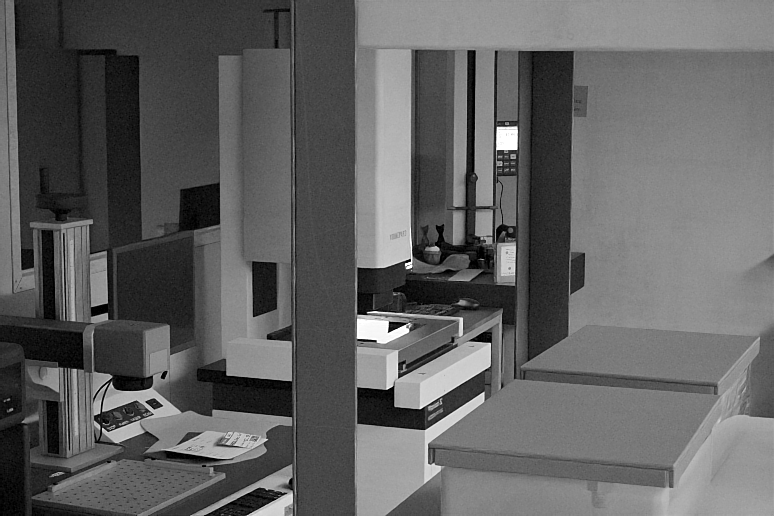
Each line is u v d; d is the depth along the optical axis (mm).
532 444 788
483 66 6069
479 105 6087
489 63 6073
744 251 6264
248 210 4485
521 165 1152
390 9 728
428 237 6729
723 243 6289
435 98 6637
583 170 6453
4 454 3157
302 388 765
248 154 4462
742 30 673
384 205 4350
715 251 6305
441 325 4566
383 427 4261
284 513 3423
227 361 4269
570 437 803
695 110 6260
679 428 822
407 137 4490
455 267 5953
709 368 980
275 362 4213
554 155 1170
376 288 4387
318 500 770
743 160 6219
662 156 6331
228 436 3733
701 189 6292
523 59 1142
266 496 3571
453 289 5622
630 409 866
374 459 4283
